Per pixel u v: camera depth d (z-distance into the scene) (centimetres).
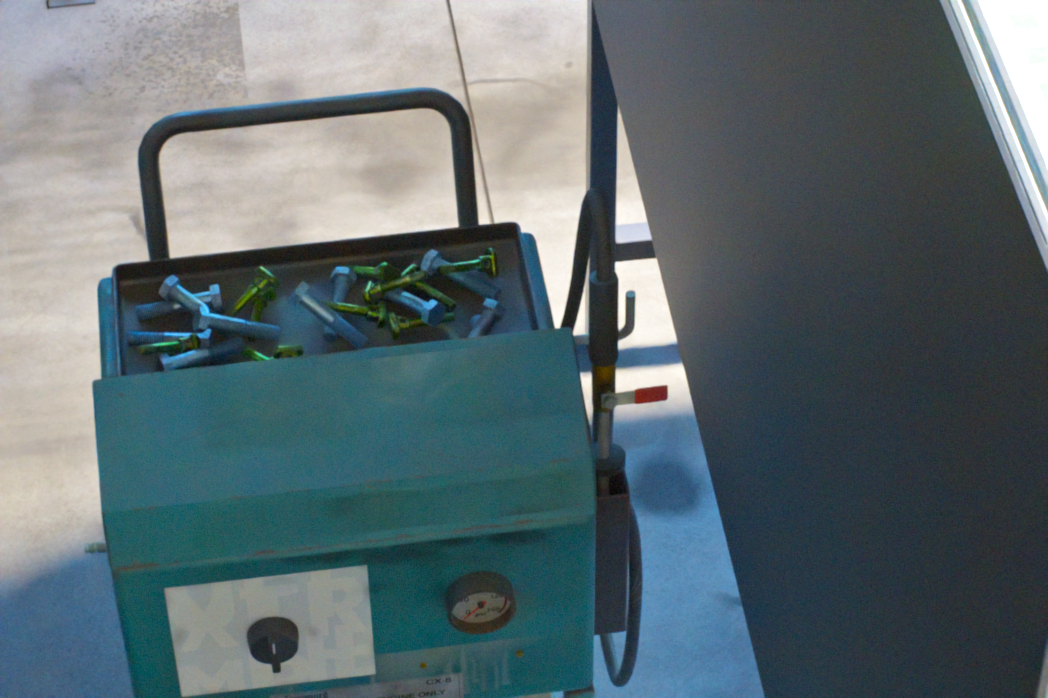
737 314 251.8
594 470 263.3
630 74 307.4
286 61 442.8
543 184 420.7
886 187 185.7
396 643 274.4
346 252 290.3
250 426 262.8
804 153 212.8
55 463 379.5
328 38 447.0
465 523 263.6
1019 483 158.9
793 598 237.3
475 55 443.5
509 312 284.7
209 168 424.0
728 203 250.5
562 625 276.4
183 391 264.5
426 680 279.2
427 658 276.8
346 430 263.0
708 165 259.7
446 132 429.6
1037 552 156.4
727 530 270.5
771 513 244.2
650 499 373.9
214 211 416.8
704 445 280.1
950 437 174.6
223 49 445.2
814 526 224.3
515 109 433.5
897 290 185.5
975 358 166.3
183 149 427.3
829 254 207.2
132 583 262.3
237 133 430.0
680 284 285.5
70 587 363.3
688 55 264.9
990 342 162.3
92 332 398.1
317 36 447.4
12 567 365.8
